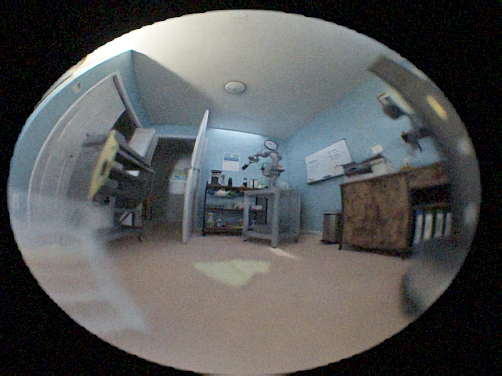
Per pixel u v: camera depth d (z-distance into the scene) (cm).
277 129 251.5
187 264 71.1
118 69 38.0
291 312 26.7
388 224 61.5
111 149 58.3
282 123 227.9
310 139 212.8
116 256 56.4
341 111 137.5
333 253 90.8
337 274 52.2
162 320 17.1
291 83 119.9
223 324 20.8
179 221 329.1
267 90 141.0
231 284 50.5
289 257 92.3
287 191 142.6
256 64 89.0
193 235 170.3
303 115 193.9
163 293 34.1
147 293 30.7
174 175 344.2
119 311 11.8
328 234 128.7
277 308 30.3
